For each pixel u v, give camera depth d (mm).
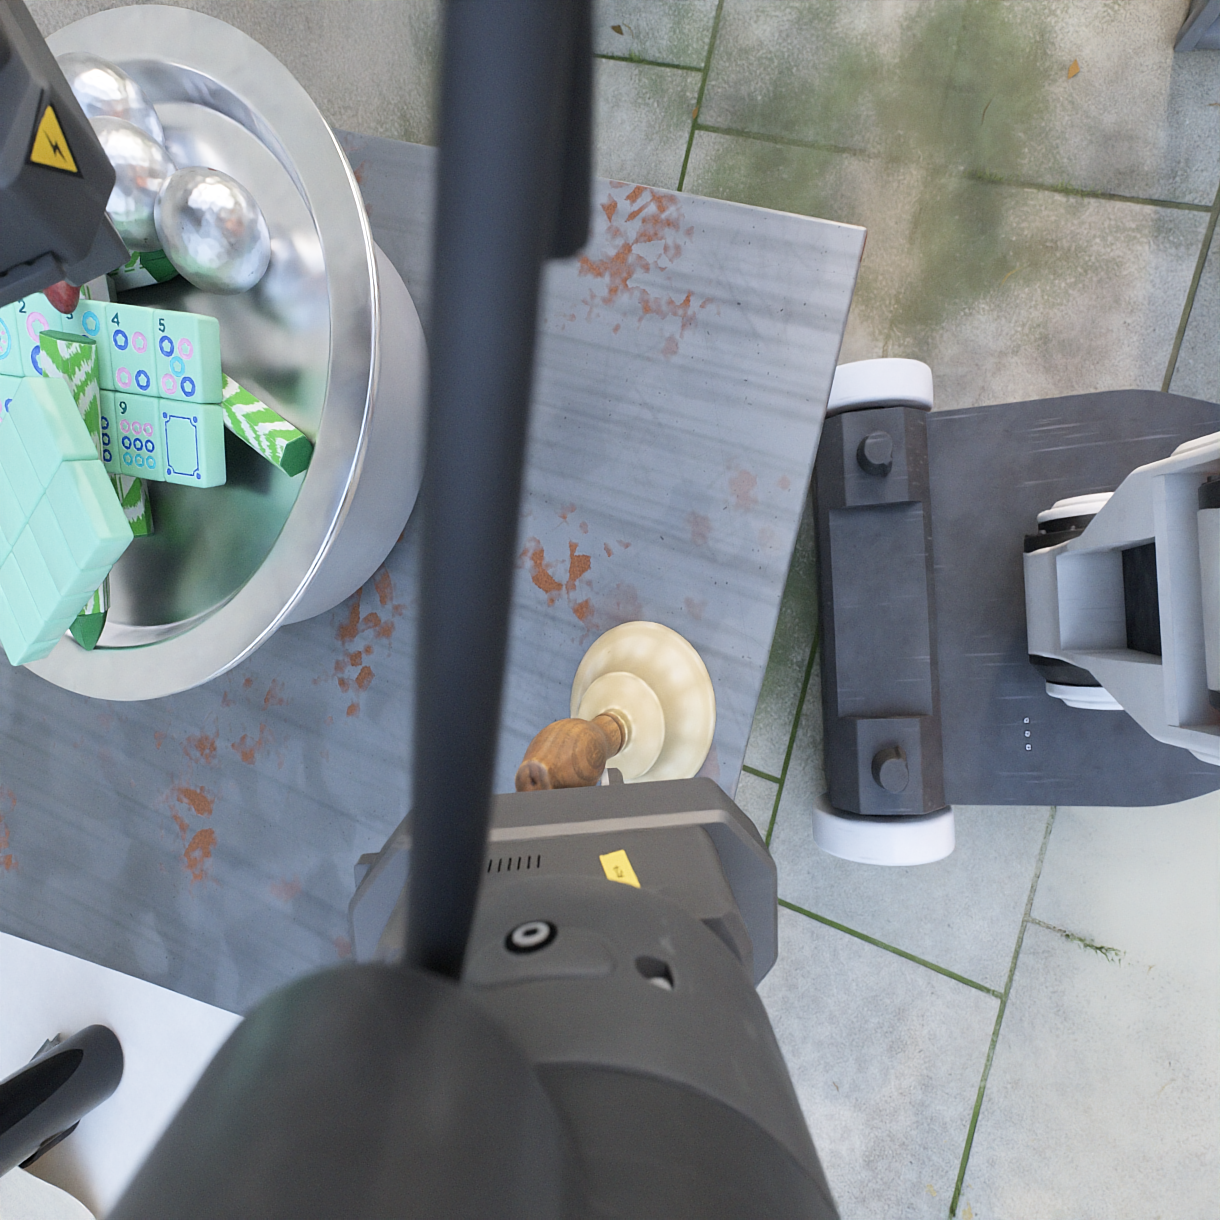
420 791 52
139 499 308
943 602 889
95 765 454
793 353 346
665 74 1161
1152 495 499
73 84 281
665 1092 79
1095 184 1002
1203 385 967
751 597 350
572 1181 60
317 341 298
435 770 50
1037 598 743
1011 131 1030
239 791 426
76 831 457
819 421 343
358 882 191
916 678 876
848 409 918
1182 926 967
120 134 270
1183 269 975
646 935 108
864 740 871
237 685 427
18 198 146
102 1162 447
